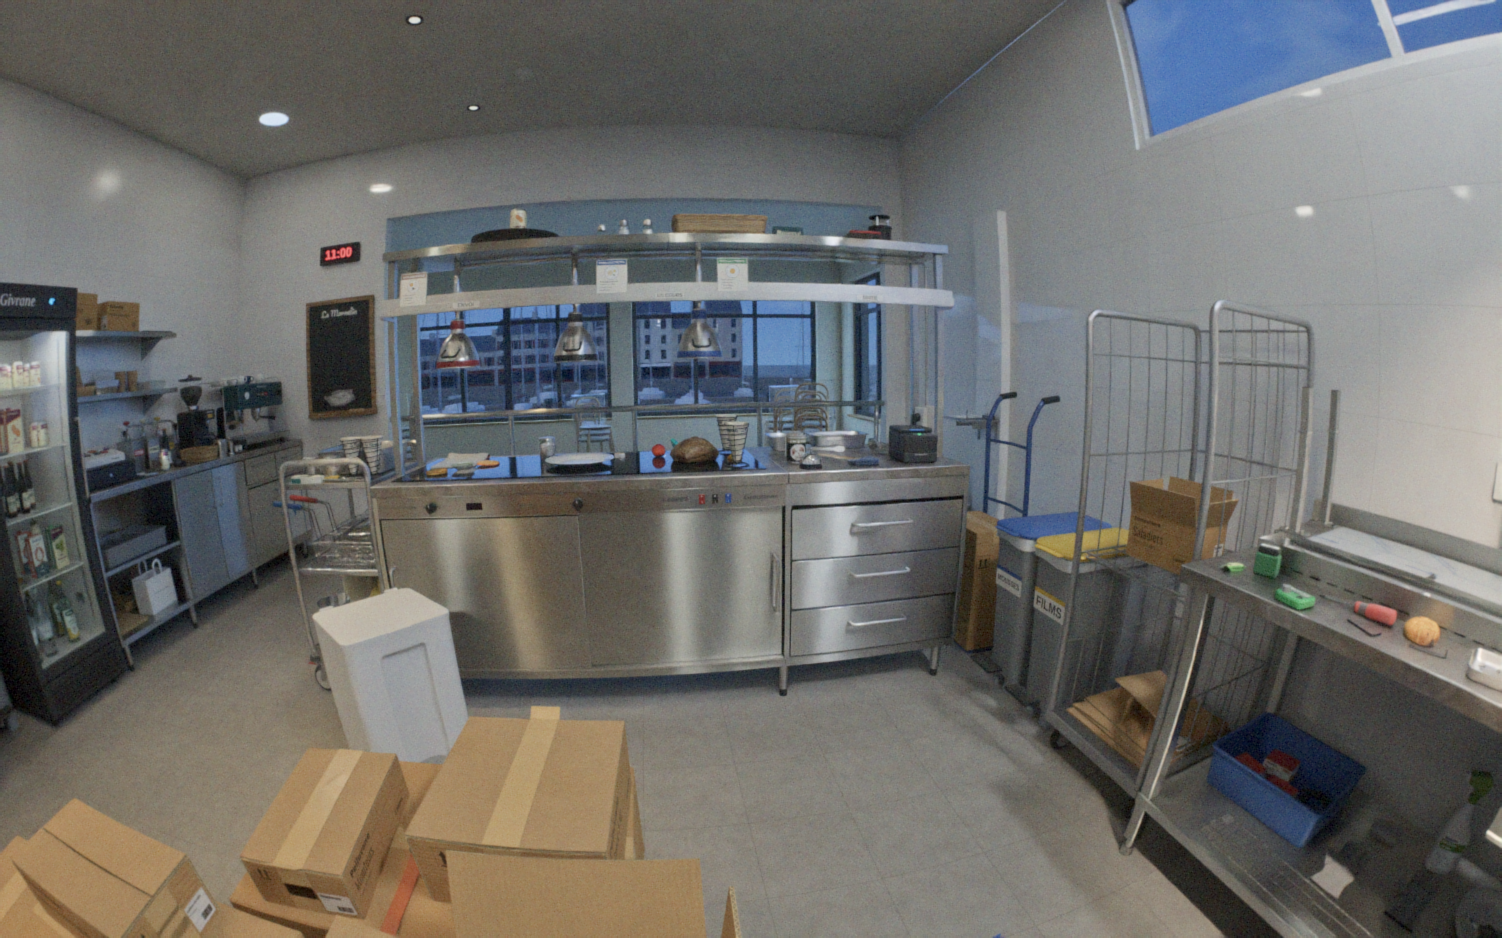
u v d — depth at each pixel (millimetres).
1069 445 2435
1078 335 2318
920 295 2140
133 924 202
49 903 157
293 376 3604
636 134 3738
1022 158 2541
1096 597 1726
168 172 2354
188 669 1918
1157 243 1767
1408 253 760
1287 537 1008
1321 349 1124
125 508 2174
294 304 3527
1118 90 1776
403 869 627
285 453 3432
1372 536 916
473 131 3499
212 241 3004
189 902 289
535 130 3629
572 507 1974
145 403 2419
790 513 2086
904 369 4252
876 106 3426
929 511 2164
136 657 1870
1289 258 1192
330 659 1386
